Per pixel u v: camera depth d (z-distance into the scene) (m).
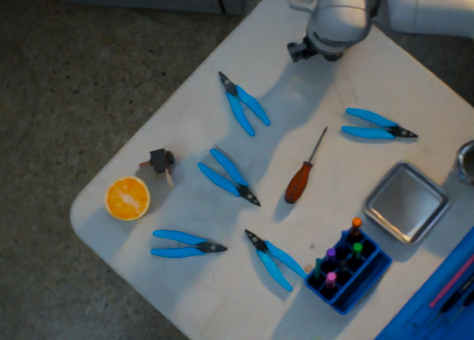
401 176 1.458
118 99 2.154
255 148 1.484
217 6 2.085
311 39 1.330
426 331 1.423
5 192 2.149
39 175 2.147
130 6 2.157
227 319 1.454
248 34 1.509
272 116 1.489
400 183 1.457
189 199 1.483
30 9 2.201
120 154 1.502
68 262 2.115
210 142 1.492
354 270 1.417
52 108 2.165
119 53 2.168
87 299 2.100
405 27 1.148
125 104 2.151
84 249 2.116
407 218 1.449
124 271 1.477
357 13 1.137
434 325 1.423
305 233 1.461
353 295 1.437
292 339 1.441
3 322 2.110
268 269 1.448
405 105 1.473
